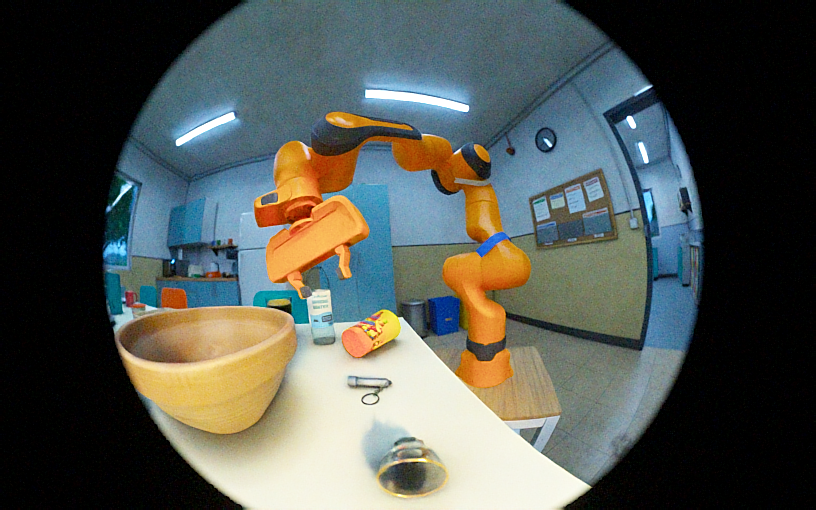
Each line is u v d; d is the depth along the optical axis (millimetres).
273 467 59
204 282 1360
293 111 1511
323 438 122
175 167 1235
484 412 156
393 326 418
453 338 2082
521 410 269
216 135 1276
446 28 694
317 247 265
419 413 175
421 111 1865
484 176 482
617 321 826
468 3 380
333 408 181
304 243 270
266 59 683
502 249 429
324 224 272
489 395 363
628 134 1001
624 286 804
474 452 98
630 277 745
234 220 2036
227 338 213
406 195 2632
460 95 1555
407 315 2225
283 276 271
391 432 143
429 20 623
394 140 344
